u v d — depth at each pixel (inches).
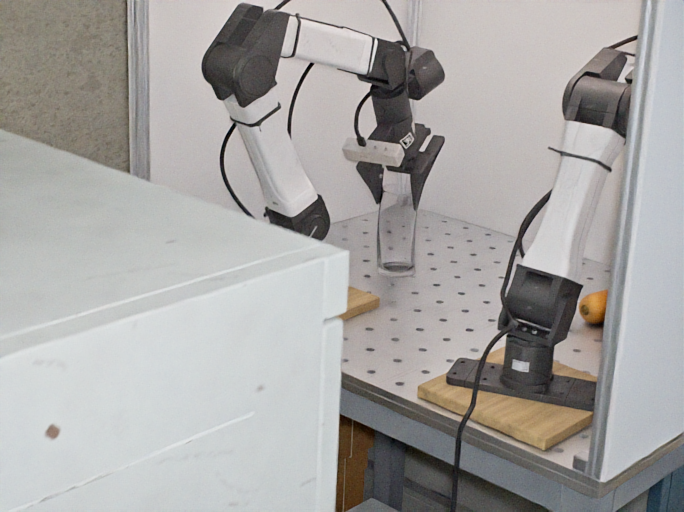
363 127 89.74
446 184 91.98
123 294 25.78
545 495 59.19
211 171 79.92
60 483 24.36
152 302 25.37
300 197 71.47
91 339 23.99
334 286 28.83
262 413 28.16
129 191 32.63
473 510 105.87
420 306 75.49
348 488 107.35
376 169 78.80
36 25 87.50
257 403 27.95
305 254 28.48
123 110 94.95
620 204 52.42
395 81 73.20
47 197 31.86
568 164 62.24
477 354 69.08
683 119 52.71
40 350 23.17
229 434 27.44
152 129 75.46
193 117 77.62
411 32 90.06
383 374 66.14
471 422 61.29
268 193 71.79
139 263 27.55
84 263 27.41
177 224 30.22
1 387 22.75
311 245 29.19
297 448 29.38
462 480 106.13
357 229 88.94
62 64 89.90
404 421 64.55
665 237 54.29
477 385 60.18
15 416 23.15
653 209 52.79
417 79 75.06
